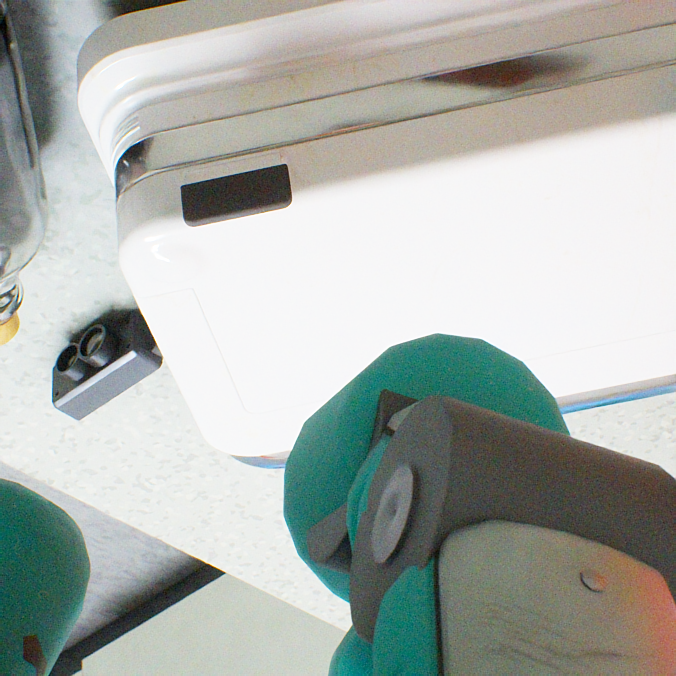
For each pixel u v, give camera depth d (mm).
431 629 124
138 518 496
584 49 318
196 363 350
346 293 336
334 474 161
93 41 332
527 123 310
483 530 128
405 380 162
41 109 369
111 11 350
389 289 337
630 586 128
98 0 348
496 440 135
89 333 424
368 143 314
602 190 319
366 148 313
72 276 412
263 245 319
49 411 452
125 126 330
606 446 494
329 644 1788
